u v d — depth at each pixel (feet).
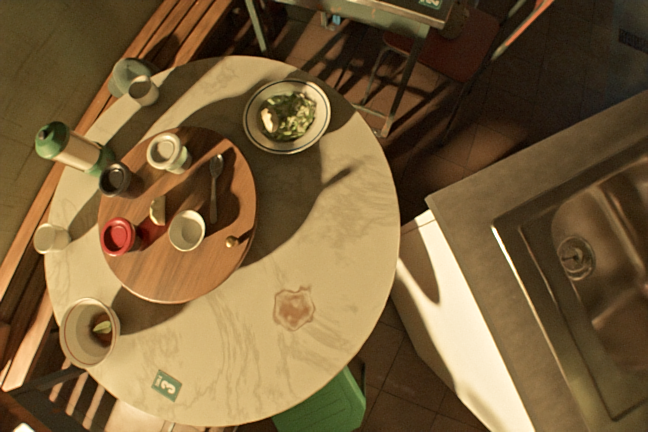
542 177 1.305
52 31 2.431
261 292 1.600
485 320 1.253
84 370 2.402
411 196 4.156
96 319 1.583
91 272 1.688
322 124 1.724
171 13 3.396
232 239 1.410
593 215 1.711
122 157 1.850
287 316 1.562
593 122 1.350
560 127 4.241
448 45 3.011
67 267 1.707
